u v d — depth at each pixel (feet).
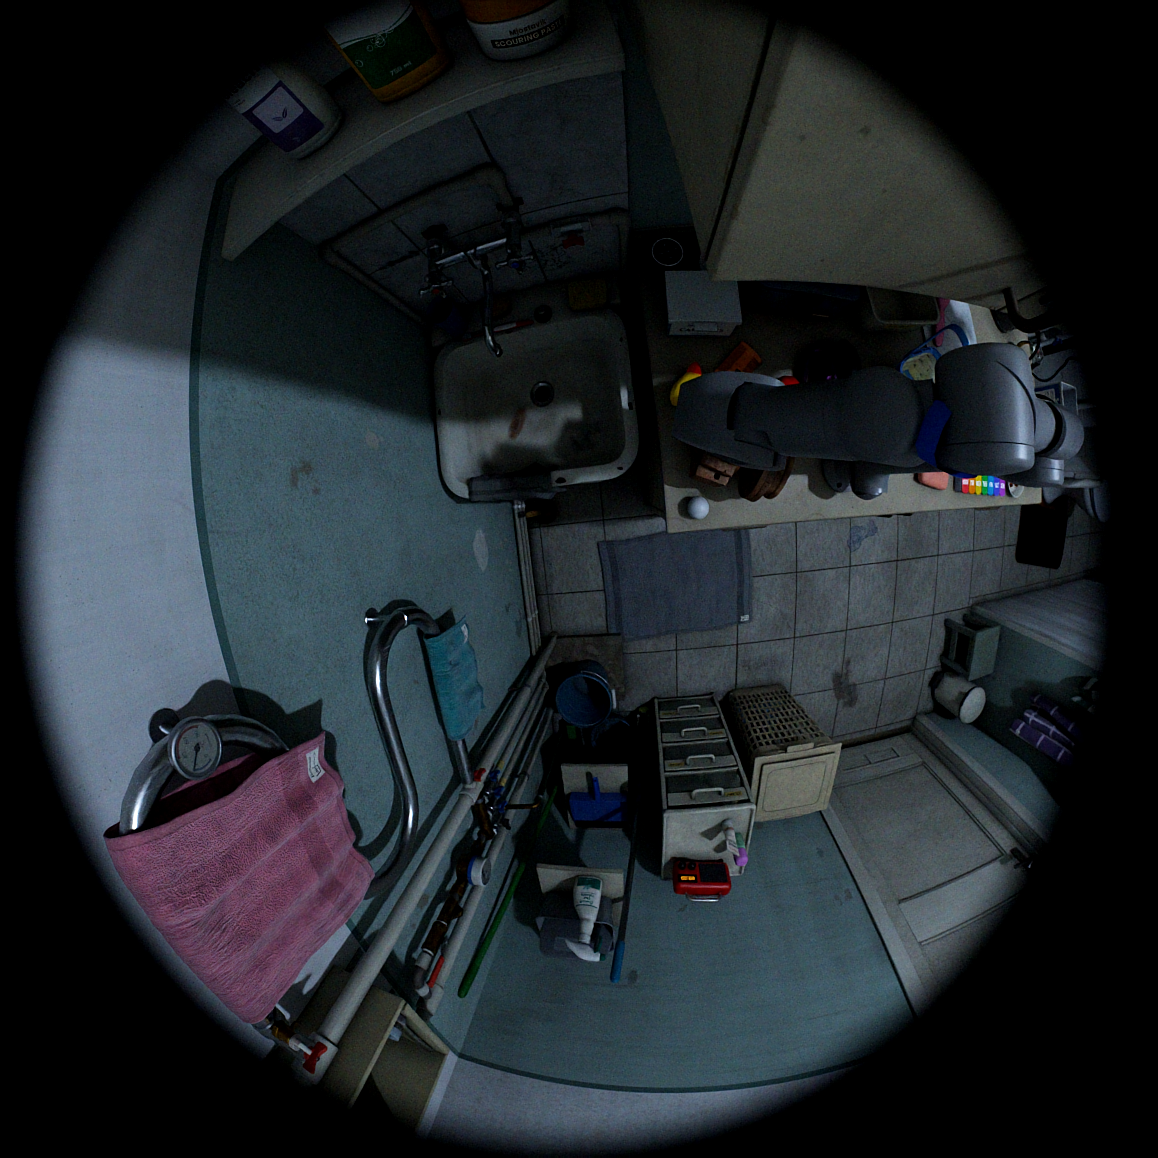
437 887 2.147
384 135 0.671
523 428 3.200
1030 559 3.647
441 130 0.985
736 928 2.607
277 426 1.373
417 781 2.221
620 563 5.280
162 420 0.807
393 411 2.334
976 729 3.662
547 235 1.785
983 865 1.953
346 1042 0.730
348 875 1.128
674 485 2.262
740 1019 1.703
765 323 1.961
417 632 2.496
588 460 3.111
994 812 2.387
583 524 5.321
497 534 4.249
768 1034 1.489
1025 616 3.168
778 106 0.226
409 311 2.372
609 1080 1.426
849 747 4.953
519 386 3.144
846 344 1.710
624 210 1.642
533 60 0.553
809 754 3.427
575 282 2.300
